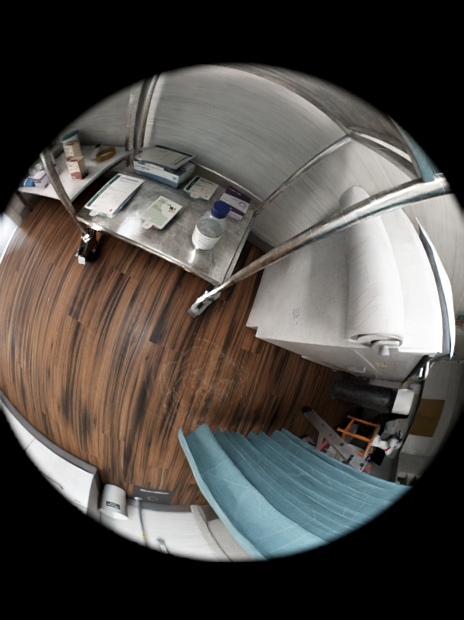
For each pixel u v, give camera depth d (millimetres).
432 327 103
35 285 288
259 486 220
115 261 554
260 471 288
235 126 237
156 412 586
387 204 67
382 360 296
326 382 1230
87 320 478
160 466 518
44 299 334
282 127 202
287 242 215
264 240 846
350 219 116
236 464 325
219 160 411
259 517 97
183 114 174
